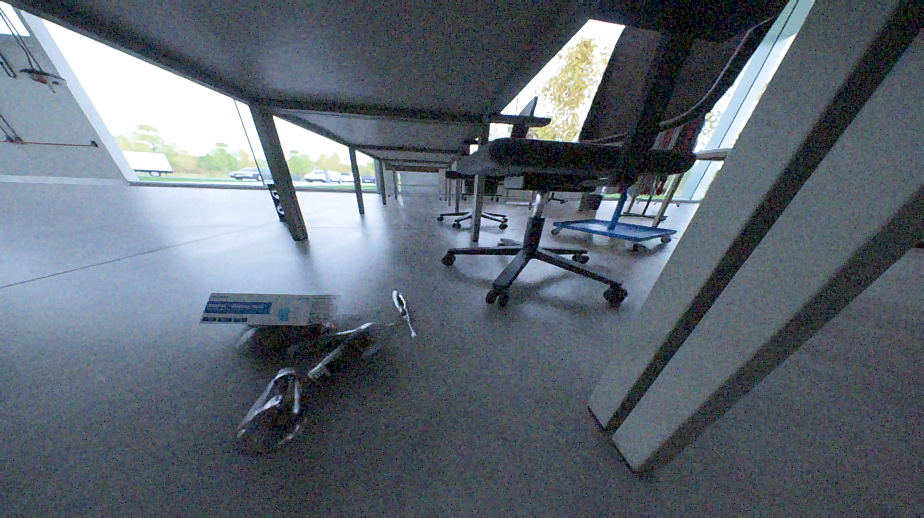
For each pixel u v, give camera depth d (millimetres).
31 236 997
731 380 158
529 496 219
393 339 430
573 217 2395
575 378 357
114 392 306
